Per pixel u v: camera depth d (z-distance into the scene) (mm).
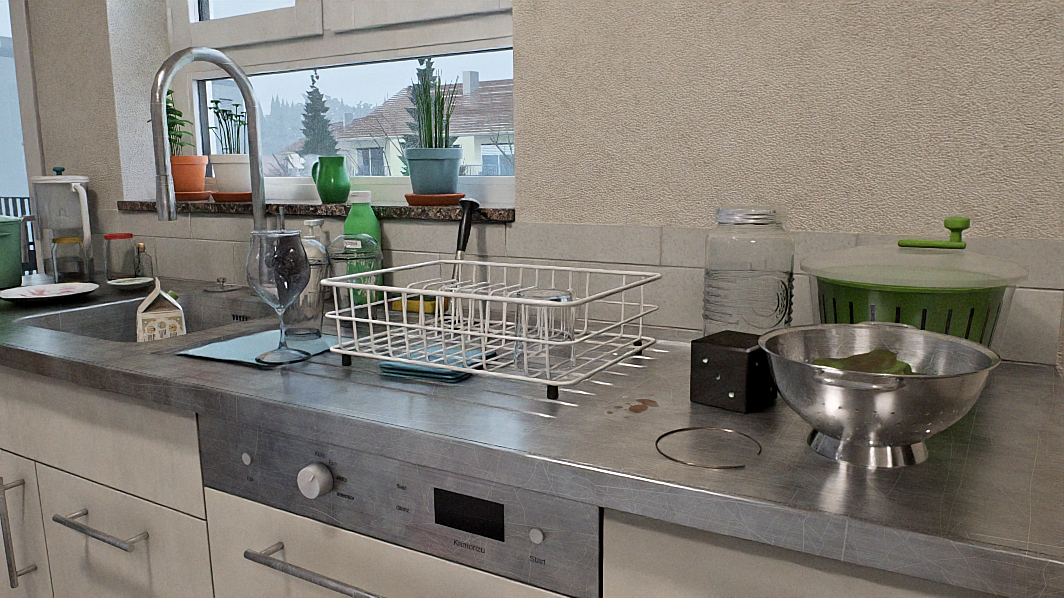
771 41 1141
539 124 1357
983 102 1018
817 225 1149
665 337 1224
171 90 1924
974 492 633
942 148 1050
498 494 795
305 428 880
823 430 705
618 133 1285
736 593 679
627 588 735
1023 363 1036
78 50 2005
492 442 764
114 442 1146
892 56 1064
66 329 1511
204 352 1160
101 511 1197
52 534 1291
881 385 599
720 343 857
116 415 1132
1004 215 1026
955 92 1032
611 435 781
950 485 648
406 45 1681
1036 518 584
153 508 1121
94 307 1560
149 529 1135
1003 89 1004
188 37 2002
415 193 1549
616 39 1261
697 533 689
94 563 1234
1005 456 710
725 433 783
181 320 1324
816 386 667
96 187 2057
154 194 2077
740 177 1195
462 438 776
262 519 996
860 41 1081
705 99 1204
